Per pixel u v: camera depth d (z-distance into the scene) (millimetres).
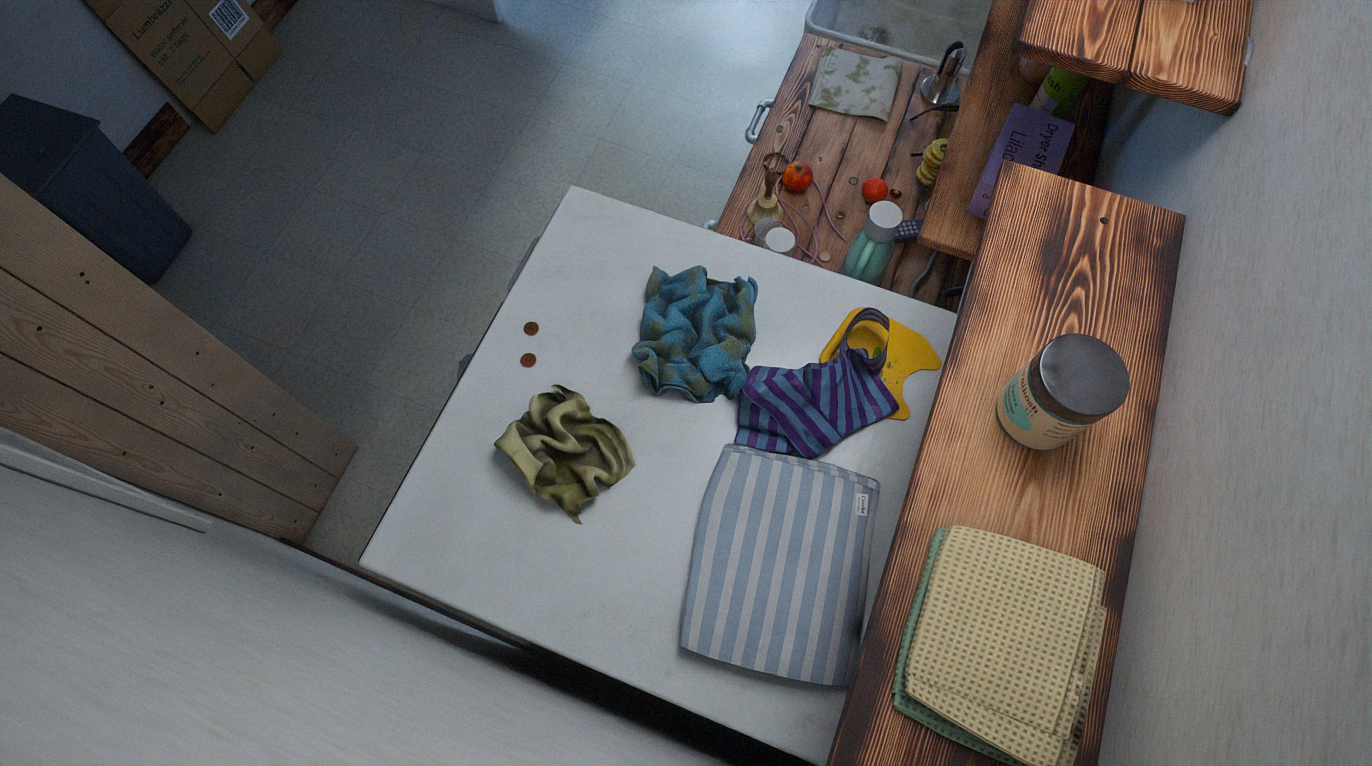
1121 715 593
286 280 2692
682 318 1133
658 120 2973
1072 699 589
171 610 391
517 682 904
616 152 2910
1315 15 685
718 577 989
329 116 2994
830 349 1139
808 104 1848
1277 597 472
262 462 1994
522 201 2821
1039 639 605
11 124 2258
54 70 2434
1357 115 569
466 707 511
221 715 247
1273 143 680
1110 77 799
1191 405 660
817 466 1068
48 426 1368
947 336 1172
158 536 751
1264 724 444
